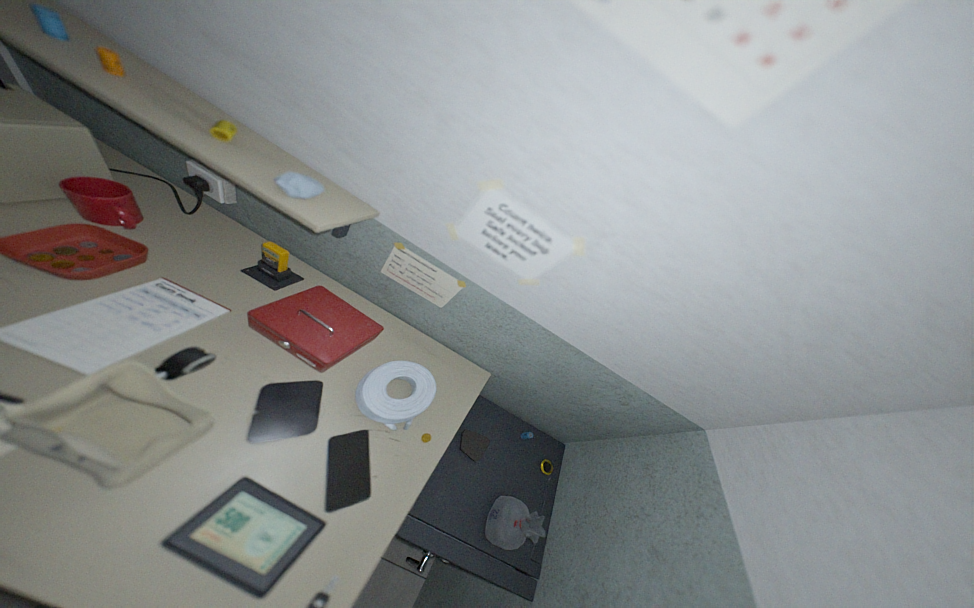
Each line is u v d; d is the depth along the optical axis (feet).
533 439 3.030
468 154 1.411
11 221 1.643
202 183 2.002
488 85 1.188
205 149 1.405
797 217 1.145
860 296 1.263
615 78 1.043
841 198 1.062
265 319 1.771
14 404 1.228
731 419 2.095
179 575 1.156
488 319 2.241
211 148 1.430
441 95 1.272
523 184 1.422
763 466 1.827
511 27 1.043
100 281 1.668
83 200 1.698
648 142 1.140
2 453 1.136
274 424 1.603
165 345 1.624
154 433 1.375
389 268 2.211
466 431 2.648
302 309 1.852
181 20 1.431
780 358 1.610
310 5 1.204
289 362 1.895
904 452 1.461
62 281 1.581
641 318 1.742
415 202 1.713
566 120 1.181
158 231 2.031
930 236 1.052
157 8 1.430
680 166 1.158
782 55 0.880
